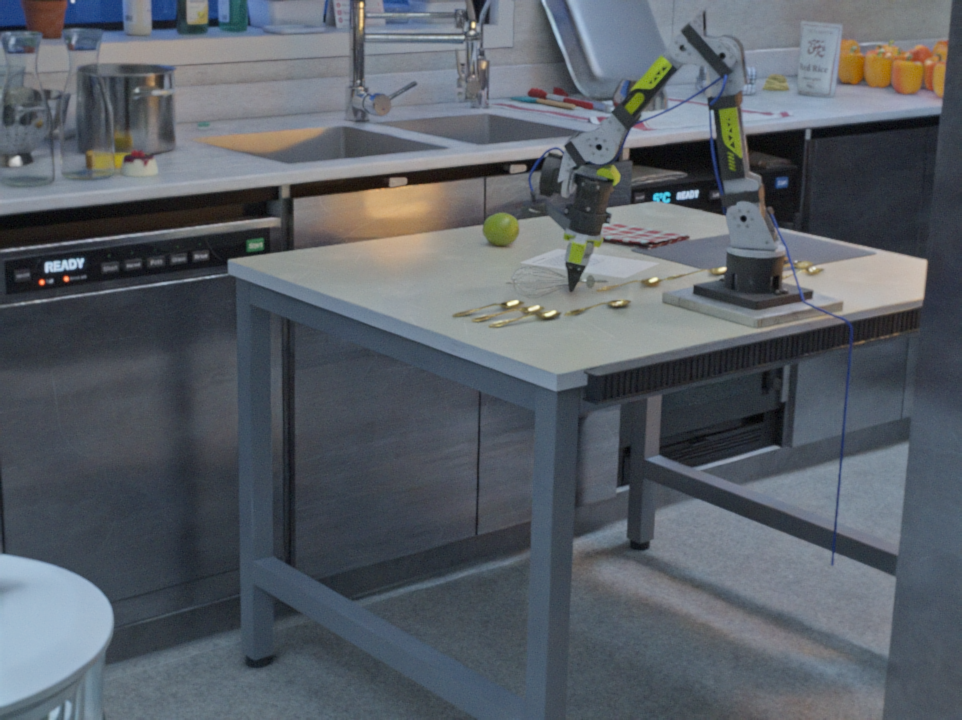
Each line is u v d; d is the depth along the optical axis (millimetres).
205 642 3379
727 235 3394
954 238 1992
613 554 3868
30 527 3079
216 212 3238
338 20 4145
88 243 3024
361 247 3216
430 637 3424
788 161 4205
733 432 4282
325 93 4026
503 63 4362
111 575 3208
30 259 2960
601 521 4033
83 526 3147
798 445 4388
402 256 3148
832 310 2803
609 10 4374
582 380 2459
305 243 3290
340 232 3336
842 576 3775
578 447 3885
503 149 3537
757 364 2649
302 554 3456
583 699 3181
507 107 4177
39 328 3002
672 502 4177
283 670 3268
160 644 3325
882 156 4338
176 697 3151
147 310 3129
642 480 3840
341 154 3846
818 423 4420
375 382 3475
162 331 3159
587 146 2806
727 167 2756
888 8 5267
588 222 2842
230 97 3869
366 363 3449
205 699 3146
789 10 4988
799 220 4189
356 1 3834
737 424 4285
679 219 3554
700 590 3683
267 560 3210
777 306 2766
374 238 3391
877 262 3192
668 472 3770
